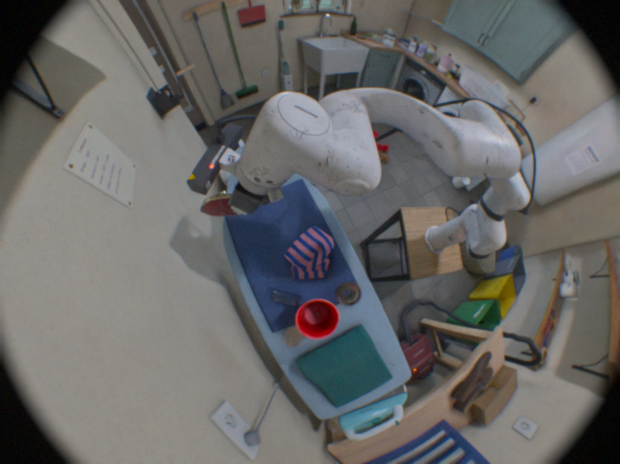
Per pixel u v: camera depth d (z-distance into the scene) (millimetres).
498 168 140
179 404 142
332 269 555
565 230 506
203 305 444
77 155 94
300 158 163
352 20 1009
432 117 157
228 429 176
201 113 1589
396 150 1738
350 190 203
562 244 553
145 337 179
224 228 589
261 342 691
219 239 826
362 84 1644
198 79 1172
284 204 608
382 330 505
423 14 707
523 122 644
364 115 190
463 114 181
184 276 417
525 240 1126
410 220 728
